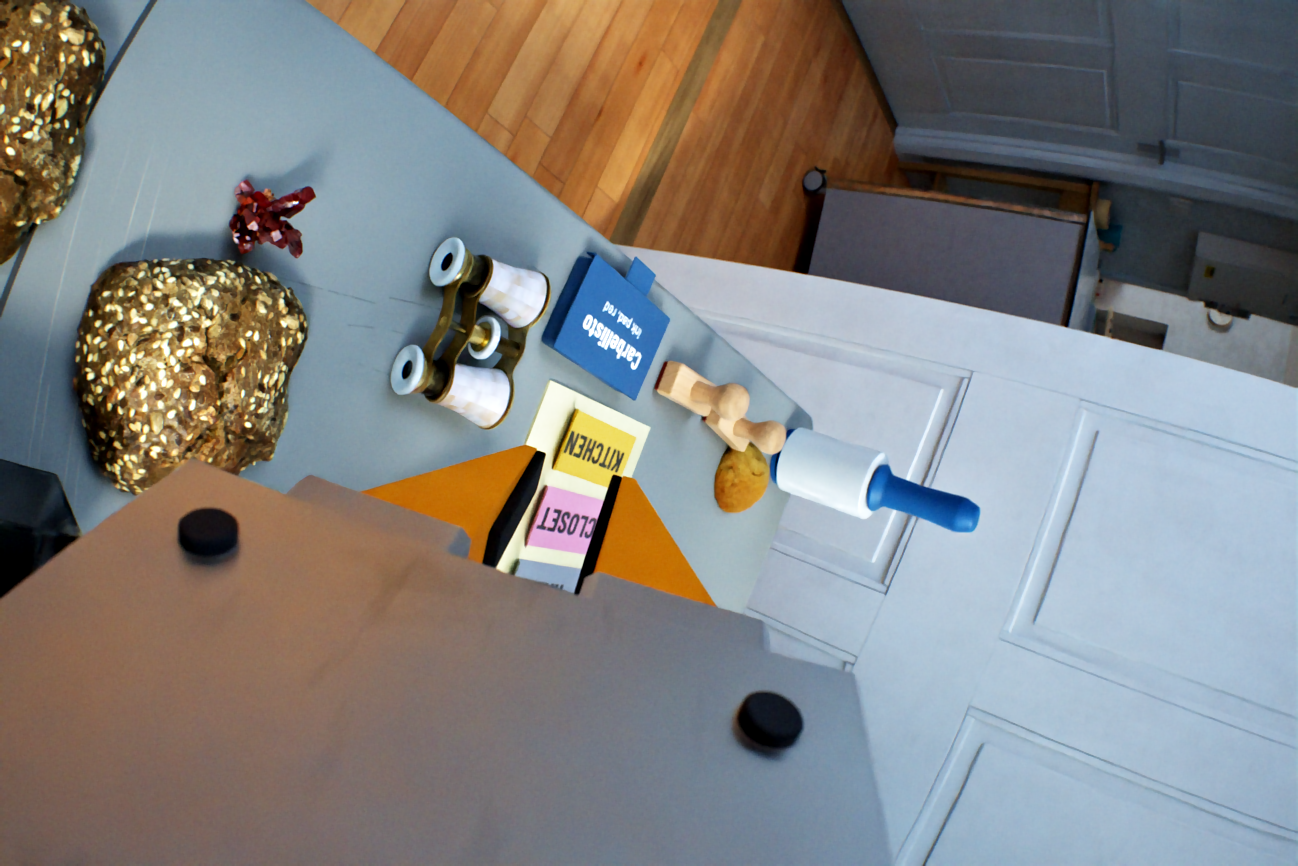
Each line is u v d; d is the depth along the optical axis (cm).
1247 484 73.8
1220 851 59.1
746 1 171.5
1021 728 77.4
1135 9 150.5
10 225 20.7
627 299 50.0
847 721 6.7
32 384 24.3
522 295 40.6
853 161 239.7
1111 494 82.9
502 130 128.1
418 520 9.1
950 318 103.9
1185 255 233.7
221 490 7.0
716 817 5.2
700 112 170.0
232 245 30.0
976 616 85.6
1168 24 148.5
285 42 28.8
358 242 35.2
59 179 21.7
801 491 75.5
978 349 99.8
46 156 20.6
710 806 5.3
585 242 47.7
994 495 90.6
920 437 99.4
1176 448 80.8
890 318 109.0
